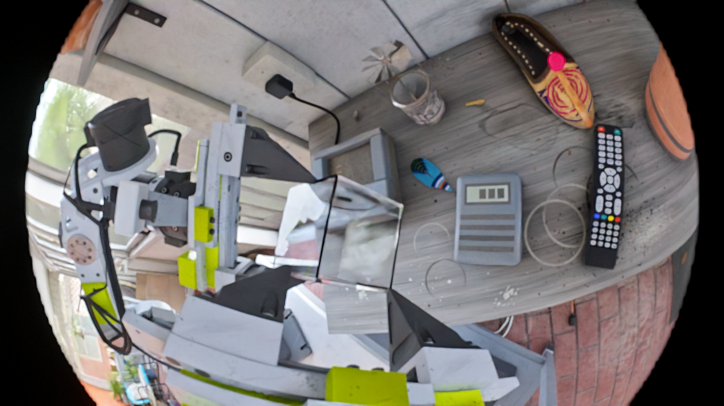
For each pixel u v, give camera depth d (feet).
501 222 0.941
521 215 0.940
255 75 1.344
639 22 0.667
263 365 0.275
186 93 1.422
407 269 1.390
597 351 2.258
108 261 0.560
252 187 3.852
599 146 0.878
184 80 1.367
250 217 5.022
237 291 0.381
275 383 0.261
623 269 0.779
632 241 0.773
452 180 1.347
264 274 0.468
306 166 2.573
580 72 0.929
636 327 1.946
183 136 2.351
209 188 0.685
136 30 0.891
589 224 0.890
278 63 1.300
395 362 0.452
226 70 1.400
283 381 0.267
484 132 1.291
